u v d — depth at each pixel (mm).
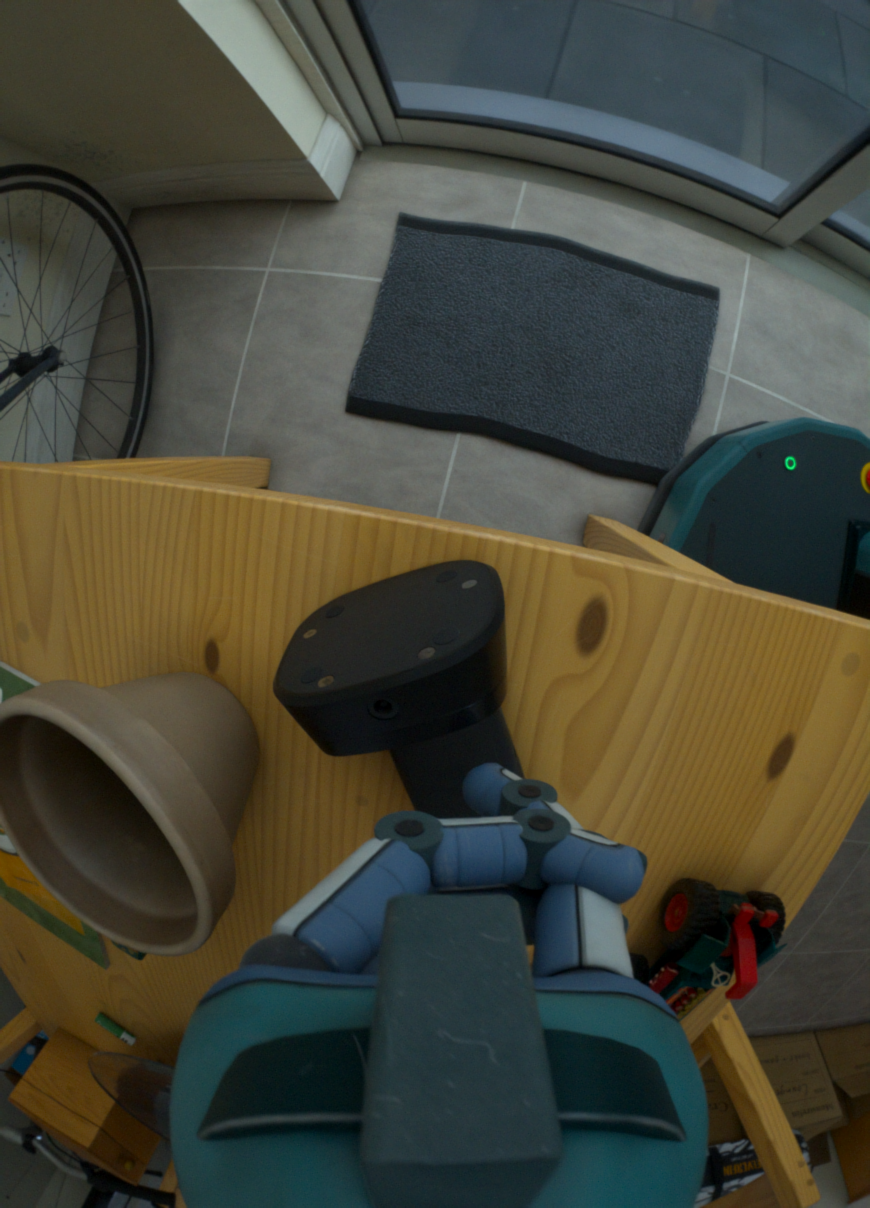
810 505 626
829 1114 863
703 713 211
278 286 852
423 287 824
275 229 818
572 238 773
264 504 209
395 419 896
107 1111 346
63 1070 374
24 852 160
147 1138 401
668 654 206
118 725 143
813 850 224
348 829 247
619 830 230
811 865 226
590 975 65
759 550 654
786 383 790
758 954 193
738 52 559
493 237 784
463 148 726
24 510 224
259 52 389
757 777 216
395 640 164
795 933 1119
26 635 245
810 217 563
